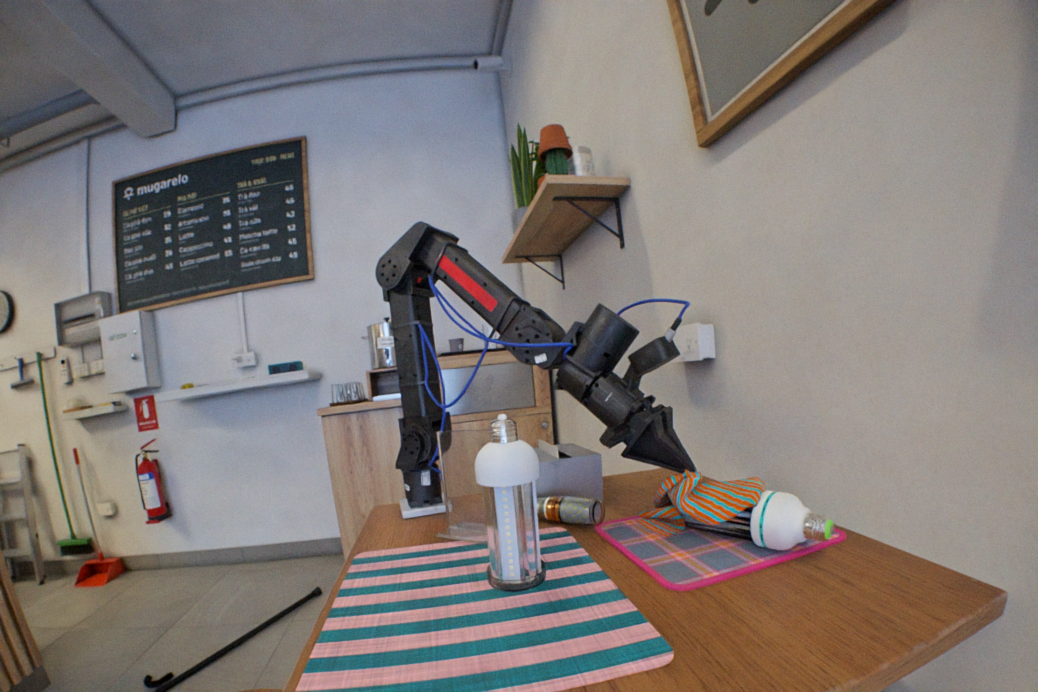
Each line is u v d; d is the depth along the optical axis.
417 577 0.443
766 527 0.375
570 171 0.995
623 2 0.728
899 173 0.319
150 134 1.770
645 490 0.671
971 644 0.294
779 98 0.445
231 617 1.648
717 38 0.503
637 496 0.645
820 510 0.523
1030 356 0.232
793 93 0.420
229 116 1.872
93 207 1.837
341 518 1.910
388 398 1.902
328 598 0.410
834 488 0.495
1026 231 0.213
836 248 0.431
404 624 0.351
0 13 0.744
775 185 0.505
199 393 1.888
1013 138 0.198
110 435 2.065
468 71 1.994
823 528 0.337
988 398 0.278
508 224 2.171
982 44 0.189
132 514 2.151
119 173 1.828
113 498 2.121
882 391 0.404
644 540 0.469
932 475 0.347
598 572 0.410
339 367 2.187
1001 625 0.264
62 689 1.078
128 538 2.168
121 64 1.285
